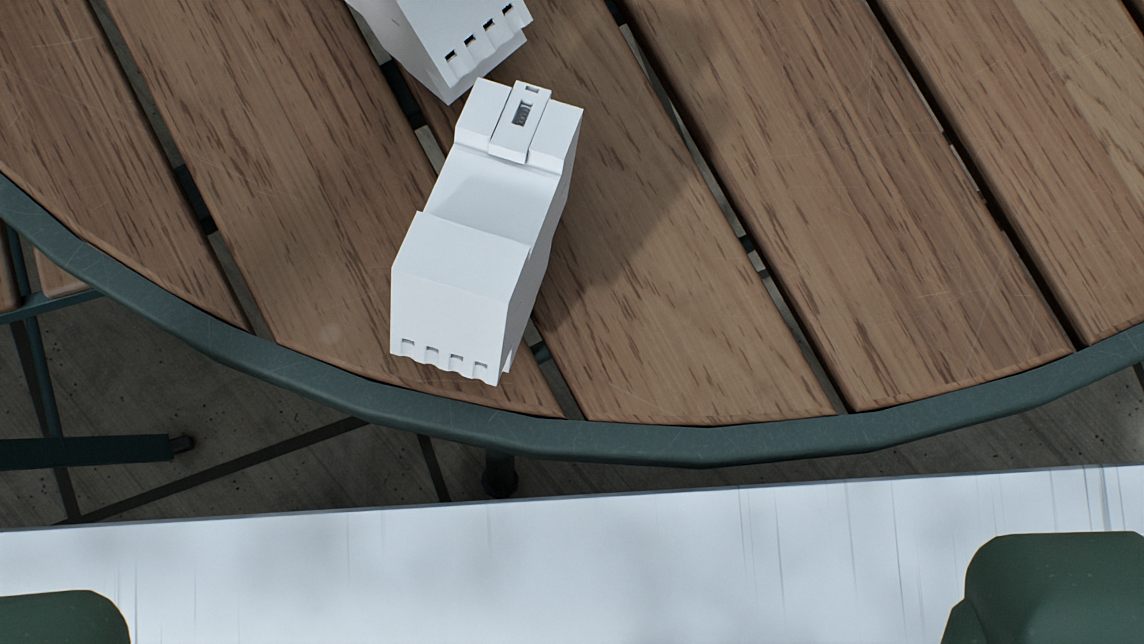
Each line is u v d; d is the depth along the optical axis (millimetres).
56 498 1209
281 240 498
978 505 488
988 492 489
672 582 483
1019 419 1225
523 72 510
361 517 486
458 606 481
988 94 509
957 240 499
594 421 490
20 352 1232
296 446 1219
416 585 482
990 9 515
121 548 484
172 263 496
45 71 509
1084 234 500
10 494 1210
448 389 489
